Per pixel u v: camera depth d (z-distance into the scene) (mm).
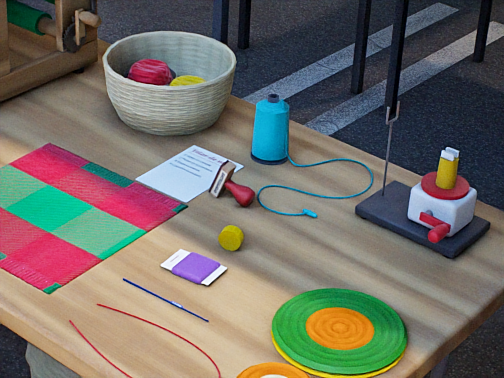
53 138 1950
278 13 4390
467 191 1704
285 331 1509
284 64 4005
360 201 1827
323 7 4464
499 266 1691
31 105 2048
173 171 1875
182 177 1860
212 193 1809
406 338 1515
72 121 2004
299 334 1510
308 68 3985
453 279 1658
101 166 1874
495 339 2755
